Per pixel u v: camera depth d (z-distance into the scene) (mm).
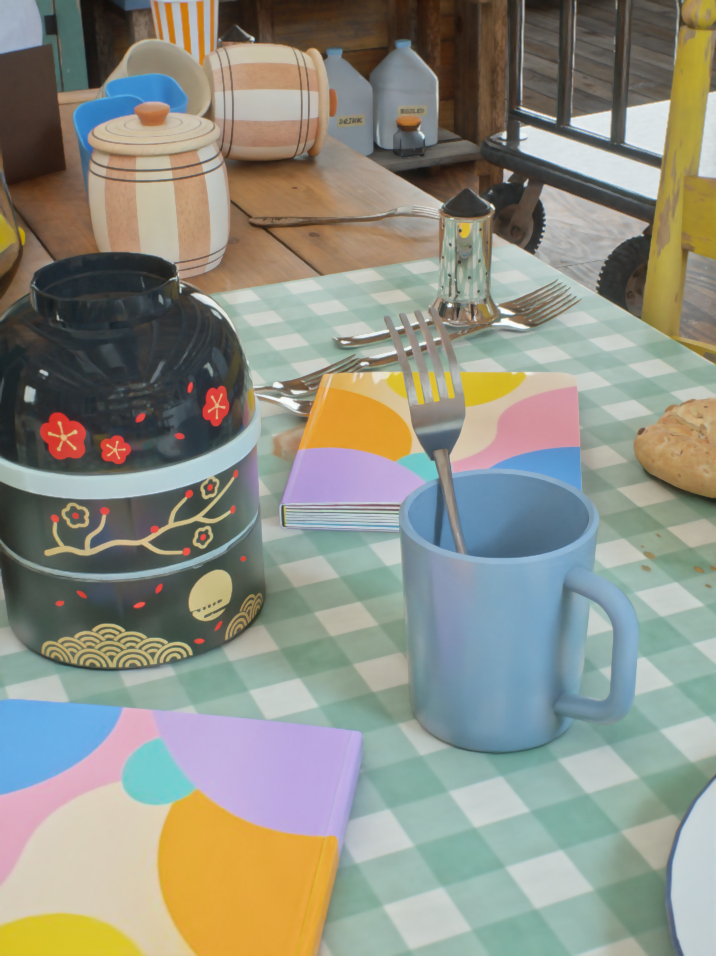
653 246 1108
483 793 612
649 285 1119
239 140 1427
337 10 4060
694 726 649
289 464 883
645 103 4826
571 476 817
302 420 937
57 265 691
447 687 625
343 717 660
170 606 684
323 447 865
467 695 621
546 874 569
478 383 934
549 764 628
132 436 643
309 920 528
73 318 649
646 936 539
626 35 2936
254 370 1010
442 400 640
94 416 638
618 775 620
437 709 635
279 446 904
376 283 1157
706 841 554
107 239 1168
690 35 1039
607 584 589
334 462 846
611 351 1025
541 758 631
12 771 600
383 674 689
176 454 653
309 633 721
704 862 544
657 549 785
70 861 553
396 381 943
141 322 651
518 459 837
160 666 699
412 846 585
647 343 1036
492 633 603
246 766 603
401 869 573
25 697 680
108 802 583
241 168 1461
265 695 677
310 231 1280
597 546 789
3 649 715
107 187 1147
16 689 685
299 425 931
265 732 622
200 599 691
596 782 617
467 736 632
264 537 806
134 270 703
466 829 593
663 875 567
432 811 603
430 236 1260
